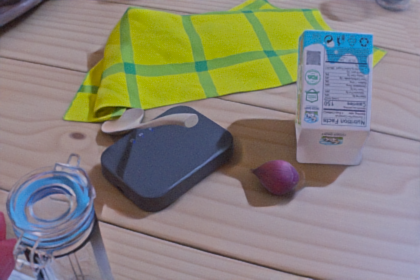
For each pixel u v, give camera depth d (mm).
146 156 460
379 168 469
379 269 390
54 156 488
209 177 466
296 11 654
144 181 439
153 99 545
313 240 413
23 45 634
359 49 435
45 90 564
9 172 473
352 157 471
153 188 433
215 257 404
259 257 403
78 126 519
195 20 611
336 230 419
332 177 462
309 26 639
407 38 632
